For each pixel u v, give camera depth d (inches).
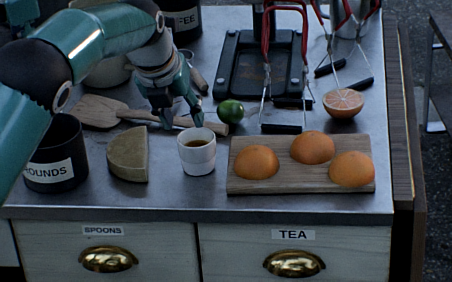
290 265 59.22
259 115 64.79
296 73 69.47
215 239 59.76
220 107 64.78
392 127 64.19
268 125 64.50
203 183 60.07
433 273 104.53
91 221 60.02
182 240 60.11
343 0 64.34
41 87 38.81
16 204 59.42
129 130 63.92
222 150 63.09
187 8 75.17
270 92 66.23
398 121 64.77
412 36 151.74
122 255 60.90
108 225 60.06
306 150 59.70
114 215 58.91
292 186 58.19
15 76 38.57
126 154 61.30
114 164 60.58
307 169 59.45
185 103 68.51
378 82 69.35
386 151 61.83
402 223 68.36
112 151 61.79
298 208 57.30
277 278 61.08
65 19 41.69
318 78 70.38
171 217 58.50
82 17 42.11
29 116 38.69
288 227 58.55
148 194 59.44
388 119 65.17
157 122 66.56
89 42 41.70
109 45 43.69
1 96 38.37
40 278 63.41
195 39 76.92
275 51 74.00
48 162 58.74
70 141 58.76
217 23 79.13
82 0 70.76
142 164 60.17
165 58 51.48
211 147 59.72
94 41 42.00
